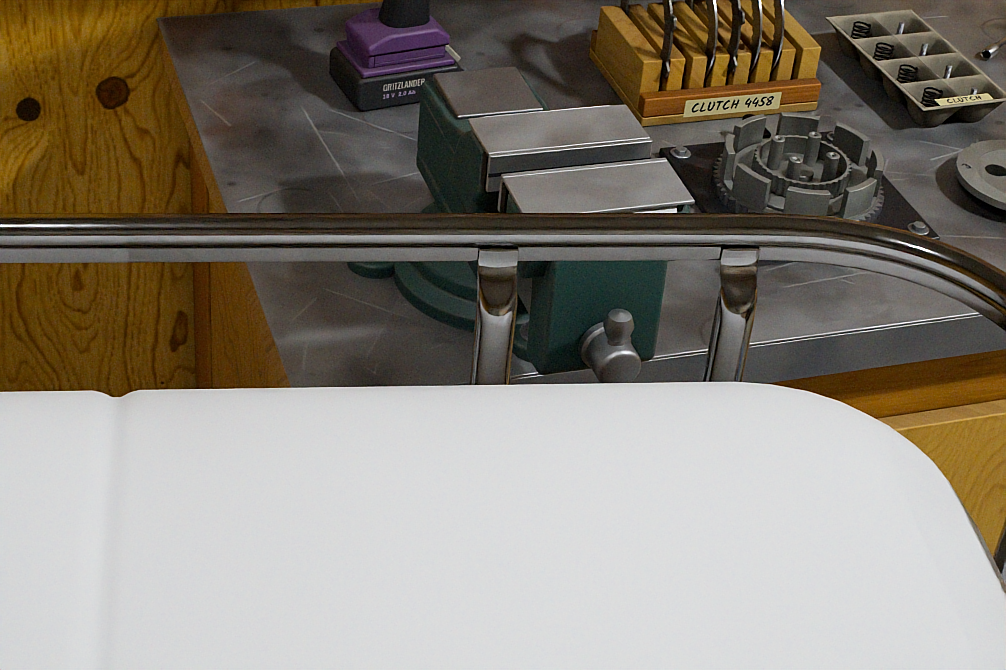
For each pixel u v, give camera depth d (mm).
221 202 1581
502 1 1912
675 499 907
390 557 857
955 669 834
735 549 880
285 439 922
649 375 1438
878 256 1063
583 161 1309
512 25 1869
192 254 1023
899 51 1841
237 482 891
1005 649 867
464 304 1431
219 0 1839
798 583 865
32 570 832
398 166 1628
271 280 1470
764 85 1744
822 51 1878
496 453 925
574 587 851
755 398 992
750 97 1739
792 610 850
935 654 839
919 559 895
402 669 801
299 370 1378
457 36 1840
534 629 827
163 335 2060
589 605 842
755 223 1057
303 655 803
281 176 1598
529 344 1307
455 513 885
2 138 1854
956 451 1608
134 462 897
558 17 1892
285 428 931
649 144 1318
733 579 863
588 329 1276
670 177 1279
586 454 930
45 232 998
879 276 1546
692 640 829
